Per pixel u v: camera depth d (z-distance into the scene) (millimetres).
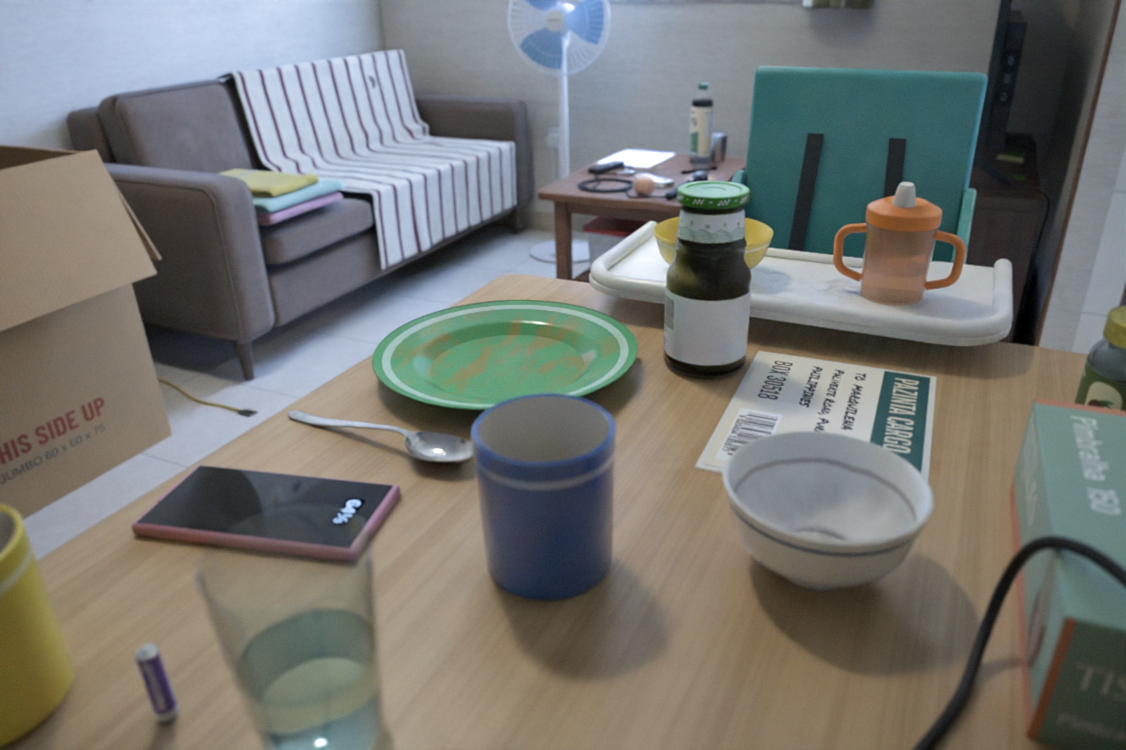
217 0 2944
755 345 795
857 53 2973
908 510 483
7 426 1756
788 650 437
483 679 424
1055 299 2021
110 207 1838
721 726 394
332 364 2535
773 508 525
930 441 624
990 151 2551
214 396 2356
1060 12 2661
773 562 455
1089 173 1880
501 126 3479
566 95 3206
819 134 1149
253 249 2281
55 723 402
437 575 499
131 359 2006
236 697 415
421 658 438
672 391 711
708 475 591
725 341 713
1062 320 2033
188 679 427
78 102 2550
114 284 1821
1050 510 419
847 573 439
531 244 3621
